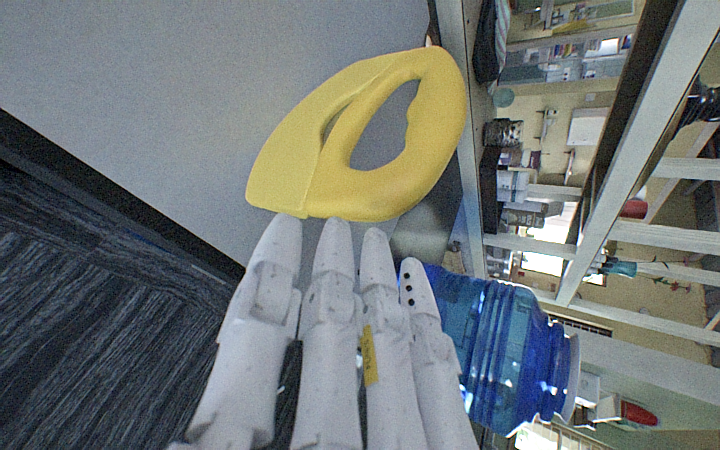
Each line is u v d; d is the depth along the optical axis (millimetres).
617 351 1991
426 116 179
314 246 342
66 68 149
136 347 947
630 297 4242
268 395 54
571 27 4012
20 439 748
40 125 145
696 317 3862
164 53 185
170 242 207
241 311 62
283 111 273
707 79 2882
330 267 89
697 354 3667
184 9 191
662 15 618
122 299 894
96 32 157
